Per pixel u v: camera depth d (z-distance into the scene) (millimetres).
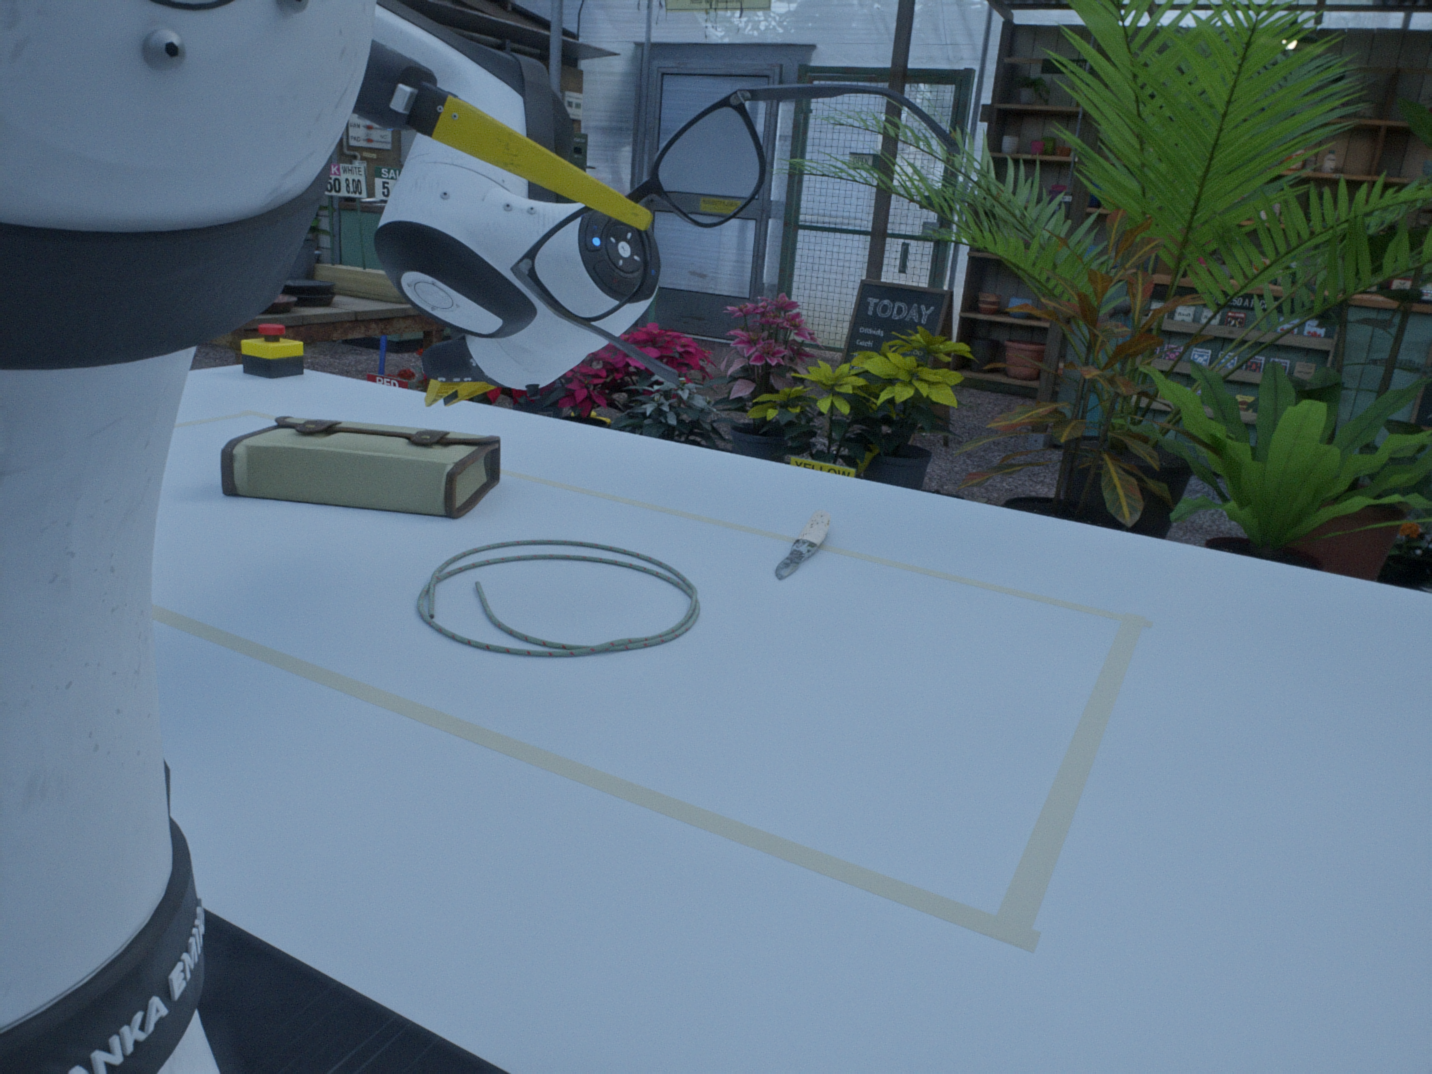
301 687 689
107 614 199
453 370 836
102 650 200
